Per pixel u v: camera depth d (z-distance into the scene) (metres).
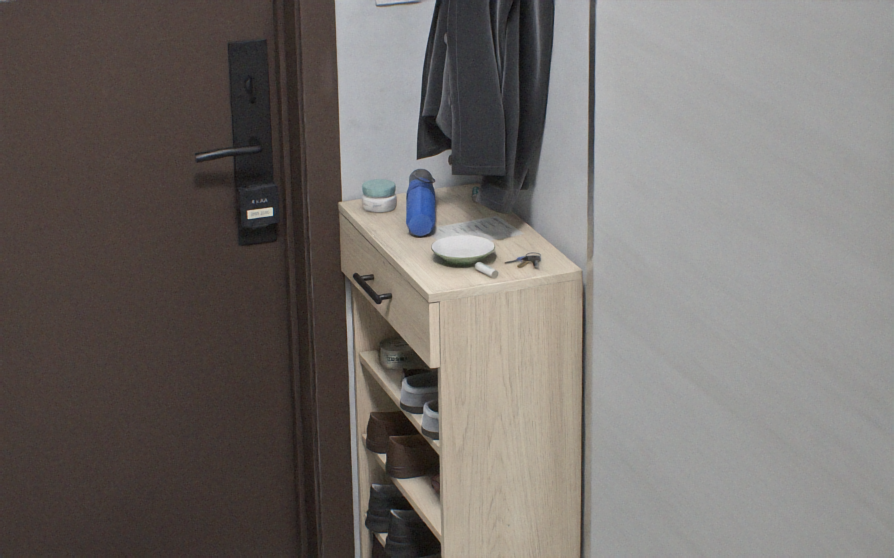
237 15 3.941
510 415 3.727
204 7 3.914
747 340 1.822
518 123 3.724
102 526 4.201
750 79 1.750
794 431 1.766
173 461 4.207
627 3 1.950
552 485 3.808
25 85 3.848
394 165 4.044
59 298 4.009
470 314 3.631
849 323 1.656
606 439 2.145
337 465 4.207
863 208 1.611
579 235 3.709
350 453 4.209
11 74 3.833
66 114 3.893
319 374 4.125
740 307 1.826
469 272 3.677
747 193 1.783
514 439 3.747
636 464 2.083
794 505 1.785
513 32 3.677
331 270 4.059
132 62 3.903
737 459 1.873
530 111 3.770
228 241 4.088
